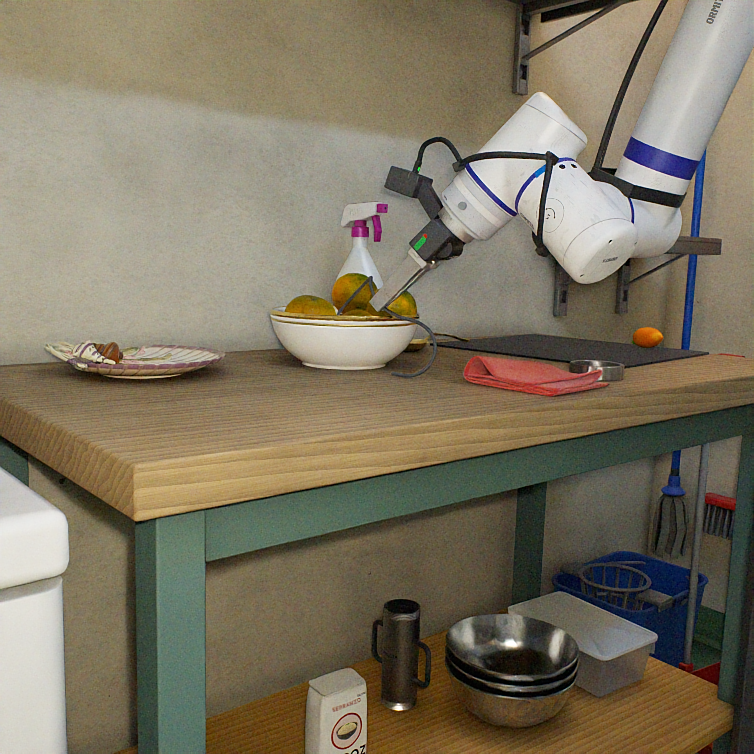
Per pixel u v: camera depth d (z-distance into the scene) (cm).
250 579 156.9
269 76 145.5
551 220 105.0
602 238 101.0
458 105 174.9
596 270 105.4
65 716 70.0
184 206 138.5
